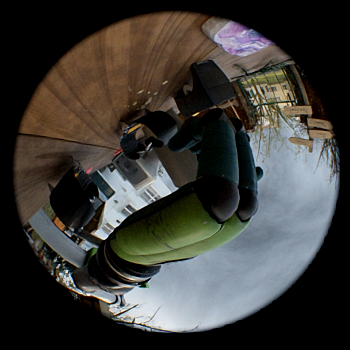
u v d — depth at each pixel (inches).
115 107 3.62
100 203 214.70
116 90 2.43
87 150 5.32
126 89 2.80
